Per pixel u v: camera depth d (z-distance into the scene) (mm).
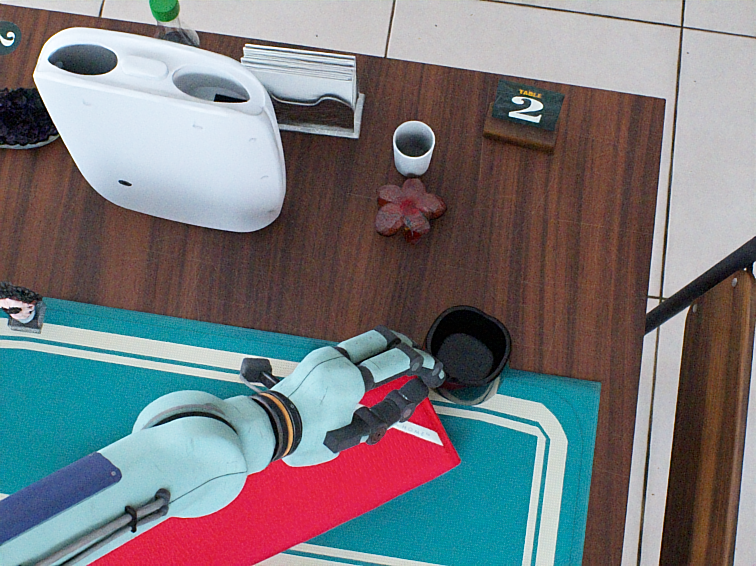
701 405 1368
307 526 1275
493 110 1408
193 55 1134
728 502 1247
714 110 2286
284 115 1414
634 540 2049
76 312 1369
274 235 1401
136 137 1204
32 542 931
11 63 1462
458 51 2315
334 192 1418
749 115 2284
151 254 1393
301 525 1274
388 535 1301
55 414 1334
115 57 1183
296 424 1105
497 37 2325
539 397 1347
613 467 1327
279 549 1273
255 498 1278
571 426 1338
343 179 1423
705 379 1373
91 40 1141
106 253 1392
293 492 1280
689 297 1476
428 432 1297
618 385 1354
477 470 1322
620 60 2314
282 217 1408
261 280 1385
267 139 1183
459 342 1357
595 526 1308
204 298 1378
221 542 1267
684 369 1440
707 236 2211
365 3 2343
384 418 1245
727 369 1321
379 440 1250
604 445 1334
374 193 1418
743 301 1319
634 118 1451
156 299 1377
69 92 1142
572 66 2309
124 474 985
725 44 2327
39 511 941
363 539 1299
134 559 1260
